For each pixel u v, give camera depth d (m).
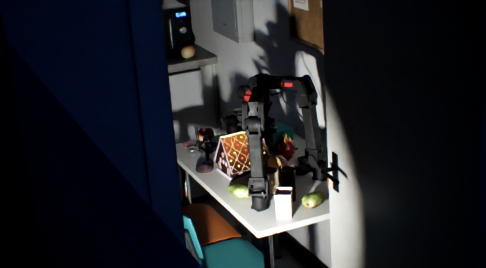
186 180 4.347
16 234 0.224
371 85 2.837
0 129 0.214
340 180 3.196
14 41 1.617
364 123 2.934
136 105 1.755
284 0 4.233
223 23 4.754
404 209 2.790
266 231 3.407
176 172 1.823
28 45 1.630
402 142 2.720
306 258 4.607
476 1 2.223
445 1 2.353
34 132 0.363
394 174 2.807
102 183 0.312
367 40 2.803
